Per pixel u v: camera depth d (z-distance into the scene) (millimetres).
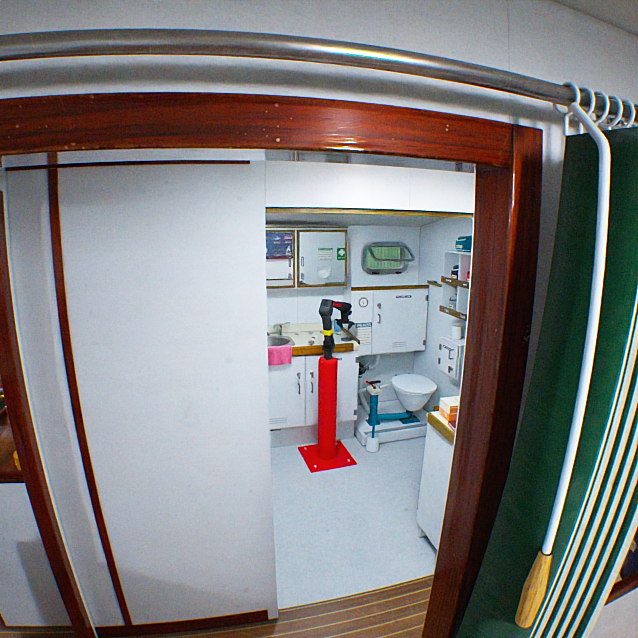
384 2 303
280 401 3133
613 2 316
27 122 254
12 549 1399
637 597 622
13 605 1442
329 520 2405
